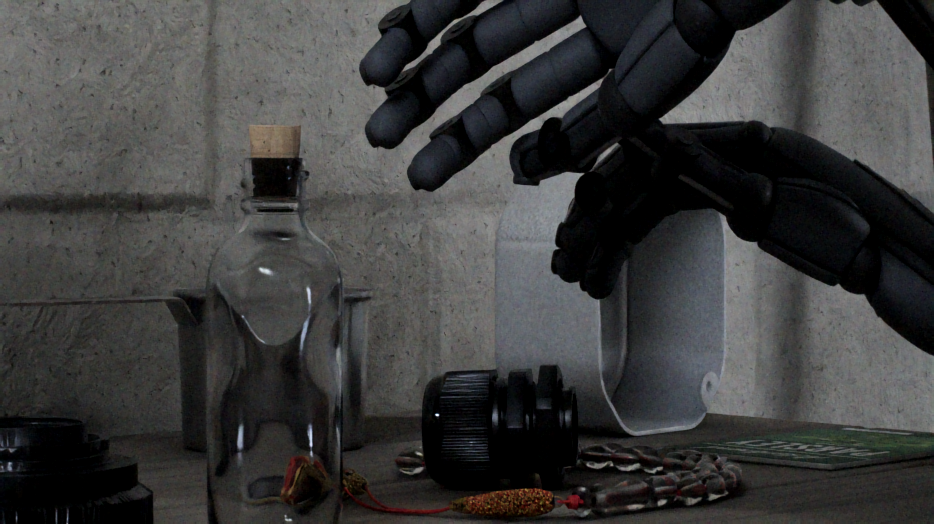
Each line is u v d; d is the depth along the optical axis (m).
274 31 1.096
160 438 1.020
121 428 1.041
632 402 1.091
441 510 0.782
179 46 1.060
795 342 1.356
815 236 0.817
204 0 1.069
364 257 1.135
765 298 1.338
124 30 1.040
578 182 0.849
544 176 0.793
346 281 1.128
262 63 1.092
